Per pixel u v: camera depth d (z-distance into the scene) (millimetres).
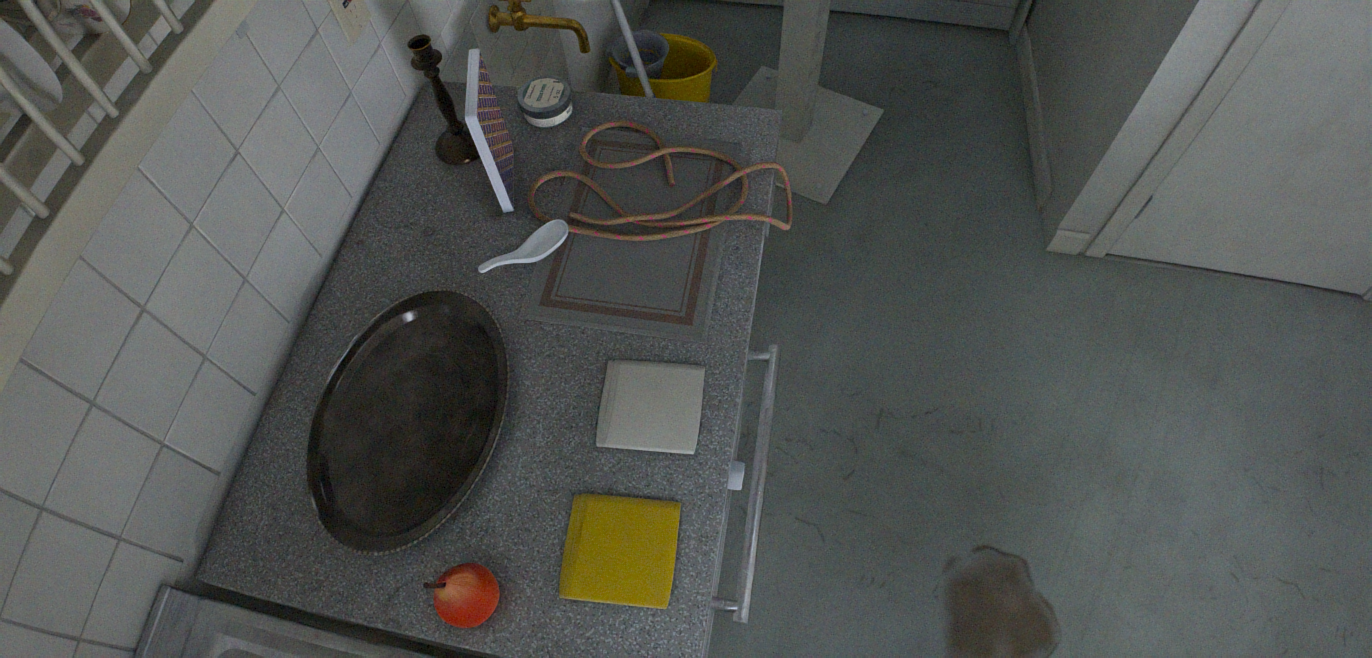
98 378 626
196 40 457
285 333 920
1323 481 1666
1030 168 2208
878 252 2067
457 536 794
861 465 1753
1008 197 2152
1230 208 1761
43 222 370
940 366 1878
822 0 1828
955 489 1714
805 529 1681
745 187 1018
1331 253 1811
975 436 1778
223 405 809
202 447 780
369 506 812
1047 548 1633
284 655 743
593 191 1033
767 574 1633
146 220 661
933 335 1925
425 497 815
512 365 899
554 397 875
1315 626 1492
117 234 628
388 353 912
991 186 2176
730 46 2535
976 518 1677
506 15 1376
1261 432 1744
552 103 1074
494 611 753
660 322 920
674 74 2333
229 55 735
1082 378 1845
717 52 2522
